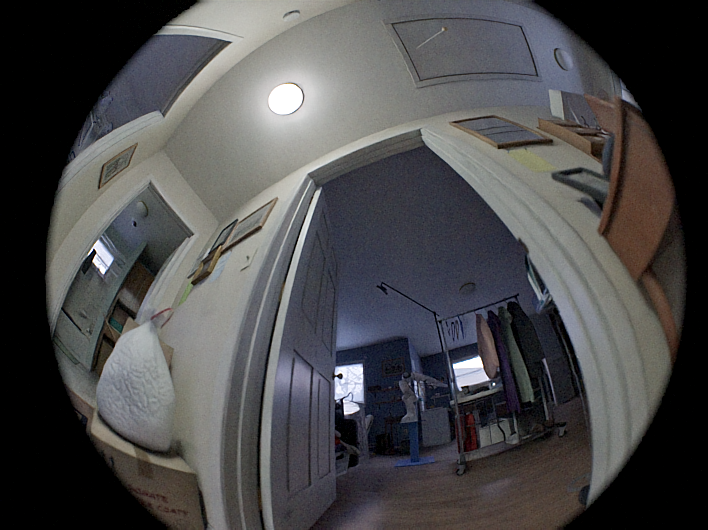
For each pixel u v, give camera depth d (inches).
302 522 12.36
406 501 25.43
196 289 39.79
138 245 78.21
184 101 27.99
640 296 4.52
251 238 38.98
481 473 31.61
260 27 16.48
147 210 62.18
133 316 72.76
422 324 155.59
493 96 41.42
